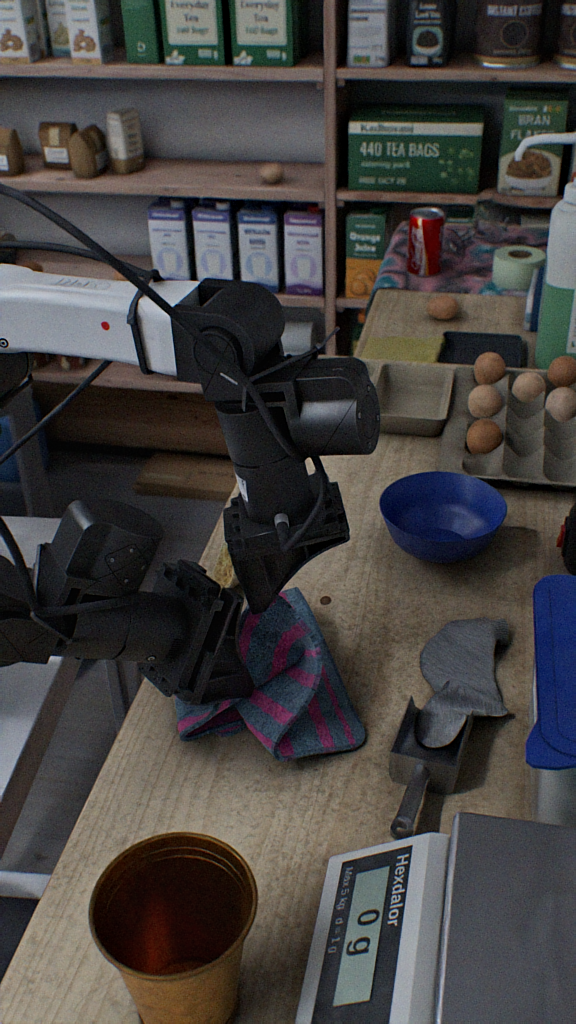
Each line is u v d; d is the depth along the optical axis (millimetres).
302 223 2368
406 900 685
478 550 1087
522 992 593
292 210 2387
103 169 2461
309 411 747
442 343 1676
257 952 738
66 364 2729
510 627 1029
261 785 867
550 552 1132
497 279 1903
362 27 2115
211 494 2867
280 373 754
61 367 2741
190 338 734
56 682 1035
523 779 865
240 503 855
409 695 952
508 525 1178
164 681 830
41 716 994
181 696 814
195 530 2759
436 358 1620
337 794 856
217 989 637
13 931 1483
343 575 1107
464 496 1166
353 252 2382
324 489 769
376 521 1191
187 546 2699
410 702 898
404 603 1064
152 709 945
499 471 1237
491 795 852
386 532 1172
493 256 2040
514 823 693
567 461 1244
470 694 914
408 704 892
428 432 1341
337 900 721
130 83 2486
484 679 962
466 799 849
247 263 2447
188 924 713
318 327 2752
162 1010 637
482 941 620
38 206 653
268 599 881
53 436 3091
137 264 2676
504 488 1243
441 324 1777
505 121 2158
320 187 2328
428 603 1063
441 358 1652
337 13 2116
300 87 2411
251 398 769
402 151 2232
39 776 2051
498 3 2052
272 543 825
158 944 712
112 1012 703
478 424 1259
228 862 671
